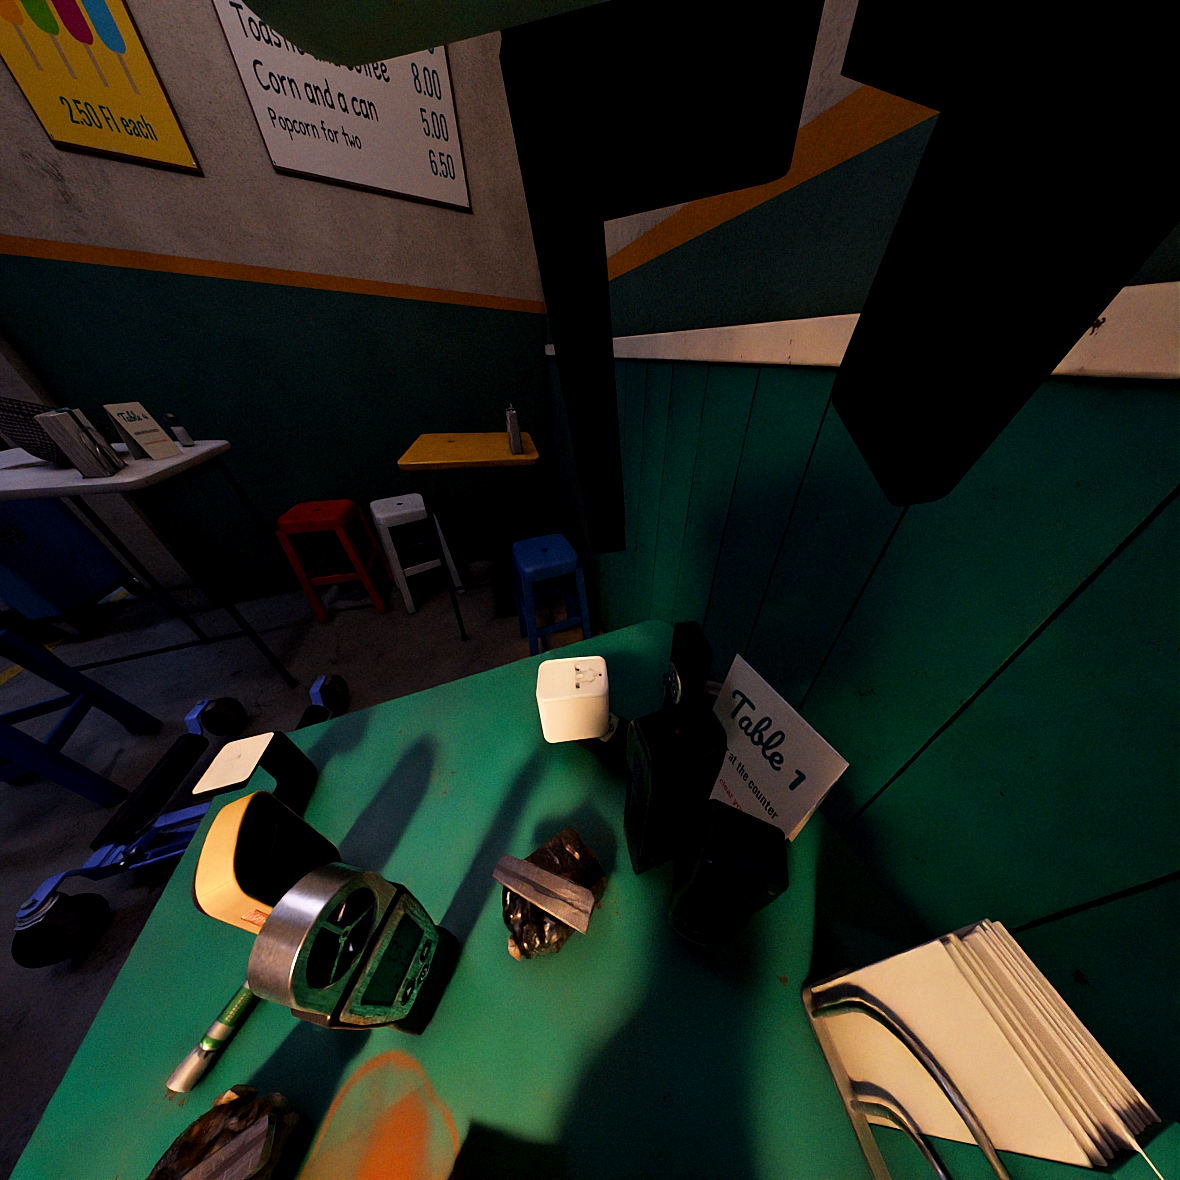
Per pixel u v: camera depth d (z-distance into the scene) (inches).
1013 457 10.36
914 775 14.90
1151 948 9.55
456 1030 7.46
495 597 75.47
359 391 61.53
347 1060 7.08
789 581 19.65
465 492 78.30
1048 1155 3.95
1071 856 10.73
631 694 15.25
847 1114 6.82
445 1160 6.26
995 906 12.91
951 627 12.64
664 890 9.63
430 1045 7.28
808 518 17.66
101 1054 6.99
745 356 19.40
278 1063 7.01
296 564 59.18
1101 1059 4.18
